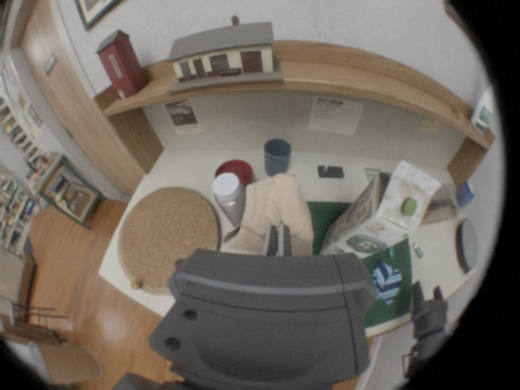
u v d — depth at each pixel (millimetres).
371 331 111
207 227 336
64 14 161
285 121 403
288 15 210
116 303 859
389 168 347
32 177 1070
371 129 325
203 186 457
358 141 371
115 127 378
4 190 1089
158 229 351
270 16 223
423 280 108
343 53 217
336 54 226
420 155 287
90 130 852
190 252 304
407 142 289
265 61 204
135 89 313
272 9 209
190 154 562
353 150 401
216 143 531
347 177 374
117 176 1334
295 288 50
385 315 118
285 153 419
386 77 199
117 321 739
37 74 451
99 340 554
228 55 209
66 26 207
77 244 1298
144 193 483
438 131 186
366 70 220
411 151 300
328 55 235
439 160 241
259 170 456
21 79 358
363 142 366
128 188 1499
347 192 347
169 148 607
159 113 475
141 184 514
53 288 845
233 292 56
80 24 222
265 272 63
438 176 238
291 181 147
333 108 327
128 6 213
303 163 440
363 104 284
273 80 199
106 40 214
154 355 556
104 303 845
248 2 206
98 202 1696
